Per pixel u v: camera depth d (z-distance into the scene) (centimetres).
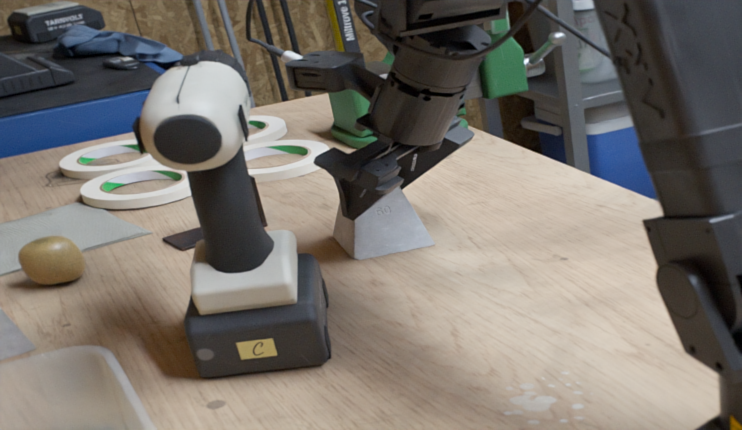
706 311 49.3
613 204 94.9
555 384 67.6
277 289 70.8
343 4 246.5
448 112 81.8
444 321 77.5
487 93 122.0
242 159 70.2
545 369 69.5
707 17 48.8
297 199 105.8
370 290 83.9
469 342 74.1
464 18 76.5
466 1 71.6
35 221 106.5
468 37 78.8
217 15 250.5
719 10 48.9
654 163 51.9
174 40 249.2
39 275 90.5
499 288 81.6
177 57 160.0
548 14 72.7
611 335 72.7
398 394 68.7
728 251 48.4
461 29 79.7
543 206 96.4
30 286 92.7
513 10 277.4
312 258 79.3
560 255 86.0
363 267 88.3
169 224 103.3
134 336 81.1
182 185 110.5
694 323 50.6
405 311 79.7
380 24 80.9
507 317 76.9
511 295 80.2
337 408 67.9
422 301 81.0
